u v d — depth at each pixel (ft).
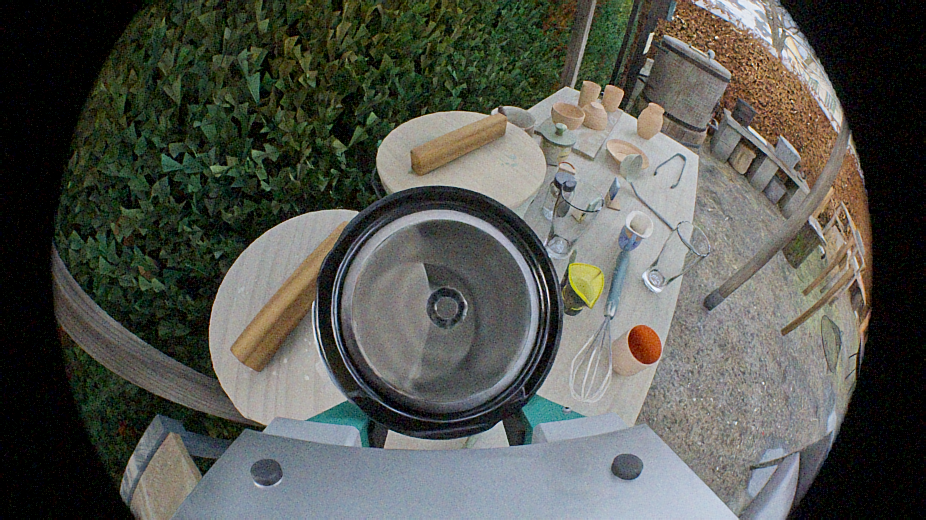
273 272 0.999
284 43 1.340
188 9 0.632
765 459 2.854
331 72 1.762
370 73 2.002
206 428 2.227
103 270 0.867
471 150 1.438
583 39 3.328
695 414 3.630
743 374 3.943
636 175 2.594
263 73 1.987
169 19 0.744
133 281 1.148
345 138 3.041
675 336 4.429
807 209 2.268
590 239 2.241
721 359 4.154
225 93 1.246
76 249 0.643
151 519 0.535
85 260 0.722
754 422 3.369
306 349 0.850
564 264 2.091
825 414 2.772
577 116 3.004
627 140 3.212
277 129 1.709
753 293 5.023
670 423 3.588
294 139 1.837
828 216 5.985
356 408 0.278
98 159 0.653
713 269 5.332
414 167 1.302
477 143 1.431
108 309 1.008
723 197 6.959
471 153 1.439
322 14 1.436
